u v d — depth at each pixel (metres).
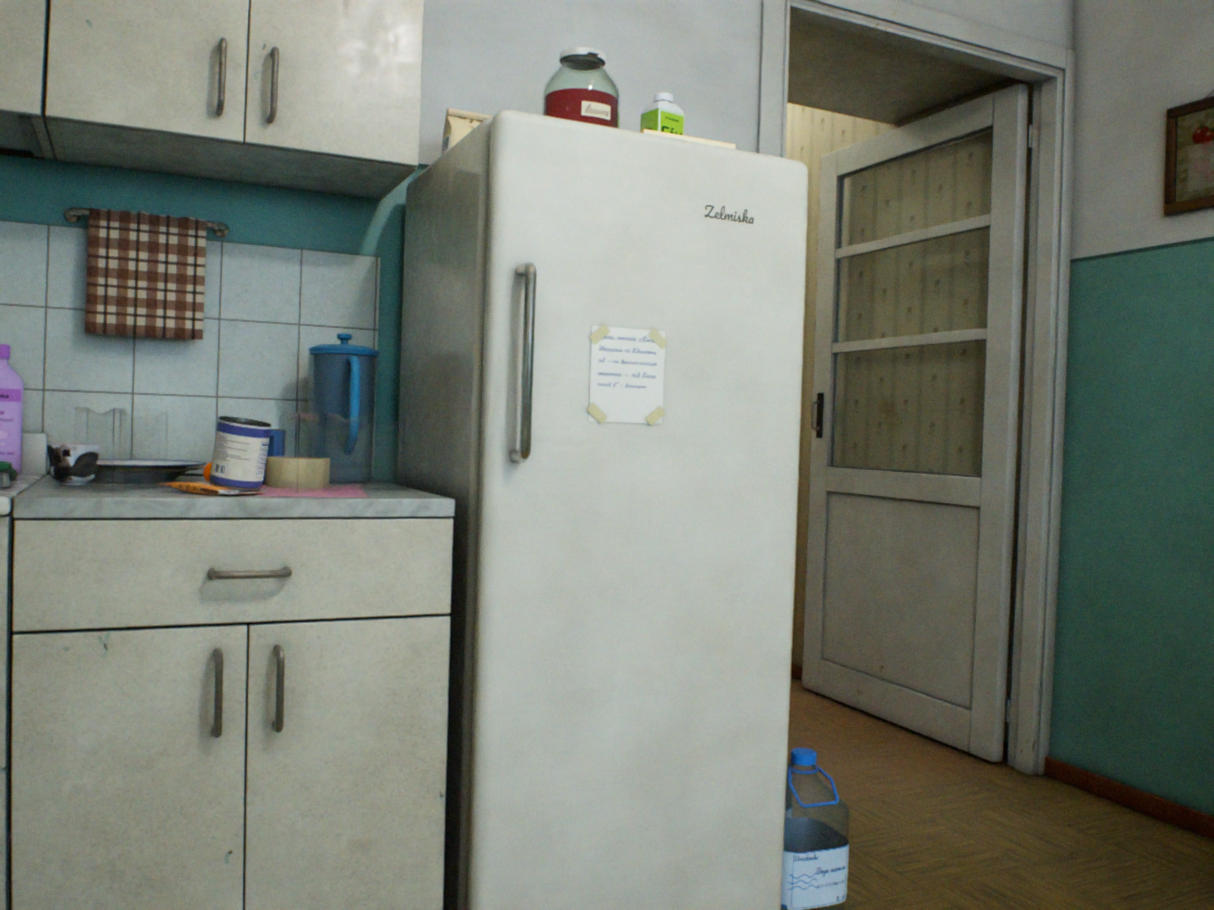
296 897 1.457
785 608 1.749
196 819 1.395
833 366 3.754
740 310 1.692
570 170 1.553
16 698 1.296
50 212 1.801
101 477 1.660
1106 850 2.367
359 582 1.484
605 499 1.595
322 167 1.806
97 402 1.841
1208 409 2.503
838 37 2.830
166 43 1.602
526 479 1.537
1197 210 2.537
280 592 1.436
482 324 1.571
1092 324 2.821
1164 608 2.599
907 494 3.357
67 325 1.816
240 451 1.460
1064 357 2.895
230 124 1.648
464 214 1.641
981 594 3.052
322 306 2.010
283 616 1.438
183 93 1.615
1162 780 2.587
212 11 1.629
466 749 1.584
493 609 1.522
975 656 3.067
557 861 1.578
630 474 1.613
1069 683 2.862
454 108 2.116
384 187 1.947
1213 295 2.495
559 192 1.546
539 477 1.546
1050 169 2.889
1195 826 2.483
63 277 1.810
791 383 1.740
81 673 1.328
